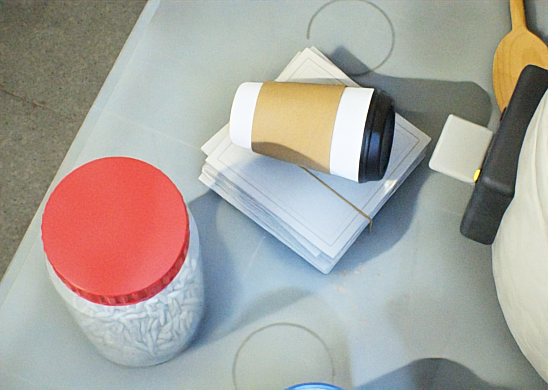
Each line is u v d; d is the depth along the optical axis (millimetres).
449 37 987
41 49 1936
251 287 914
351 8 995
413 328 905
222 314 907
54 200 759
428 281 918
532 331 821
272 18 991
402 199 940
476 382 892
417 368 895
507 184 800
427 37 987
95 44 1940
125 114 961
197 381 890
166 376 891
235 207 936
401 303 912
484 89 972
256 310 909
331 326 905
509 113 819
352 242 925
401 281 917
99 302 759
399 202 939
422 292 915
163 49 980
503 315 909
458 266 922
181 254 755
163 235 752
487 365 896
